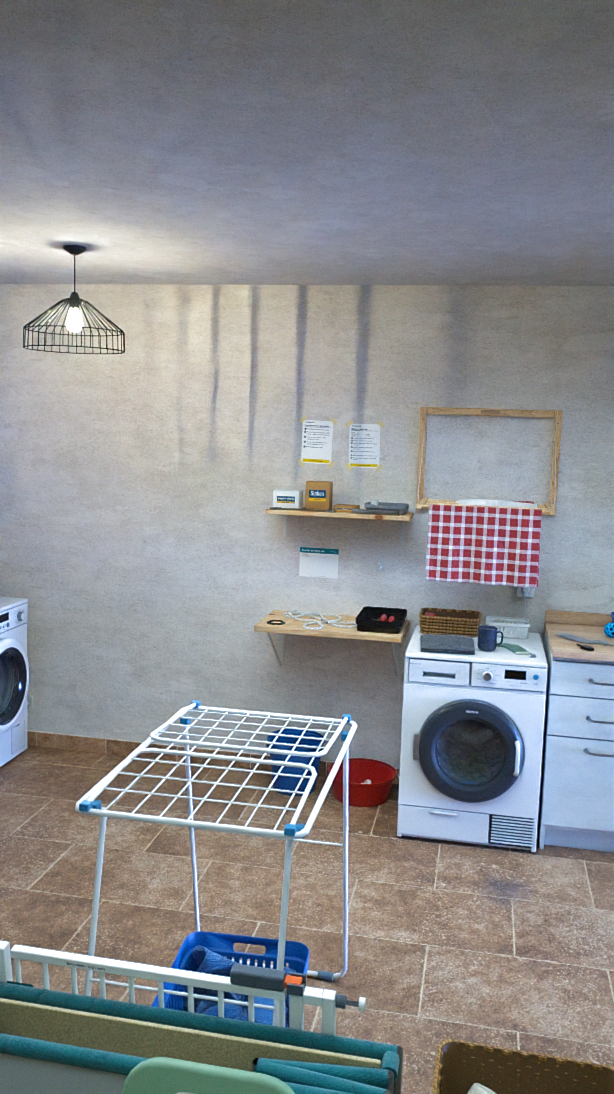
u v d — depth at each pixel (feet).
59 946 10.378
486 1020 9.319
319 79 5.999
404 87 6.092
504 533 13.229
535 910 11.493
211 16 5.118
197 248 12.013
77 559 16.141
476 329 14.406
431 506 13.368
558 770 12.959
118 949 10.357
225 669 15.827
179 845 12.940
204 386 15.358
